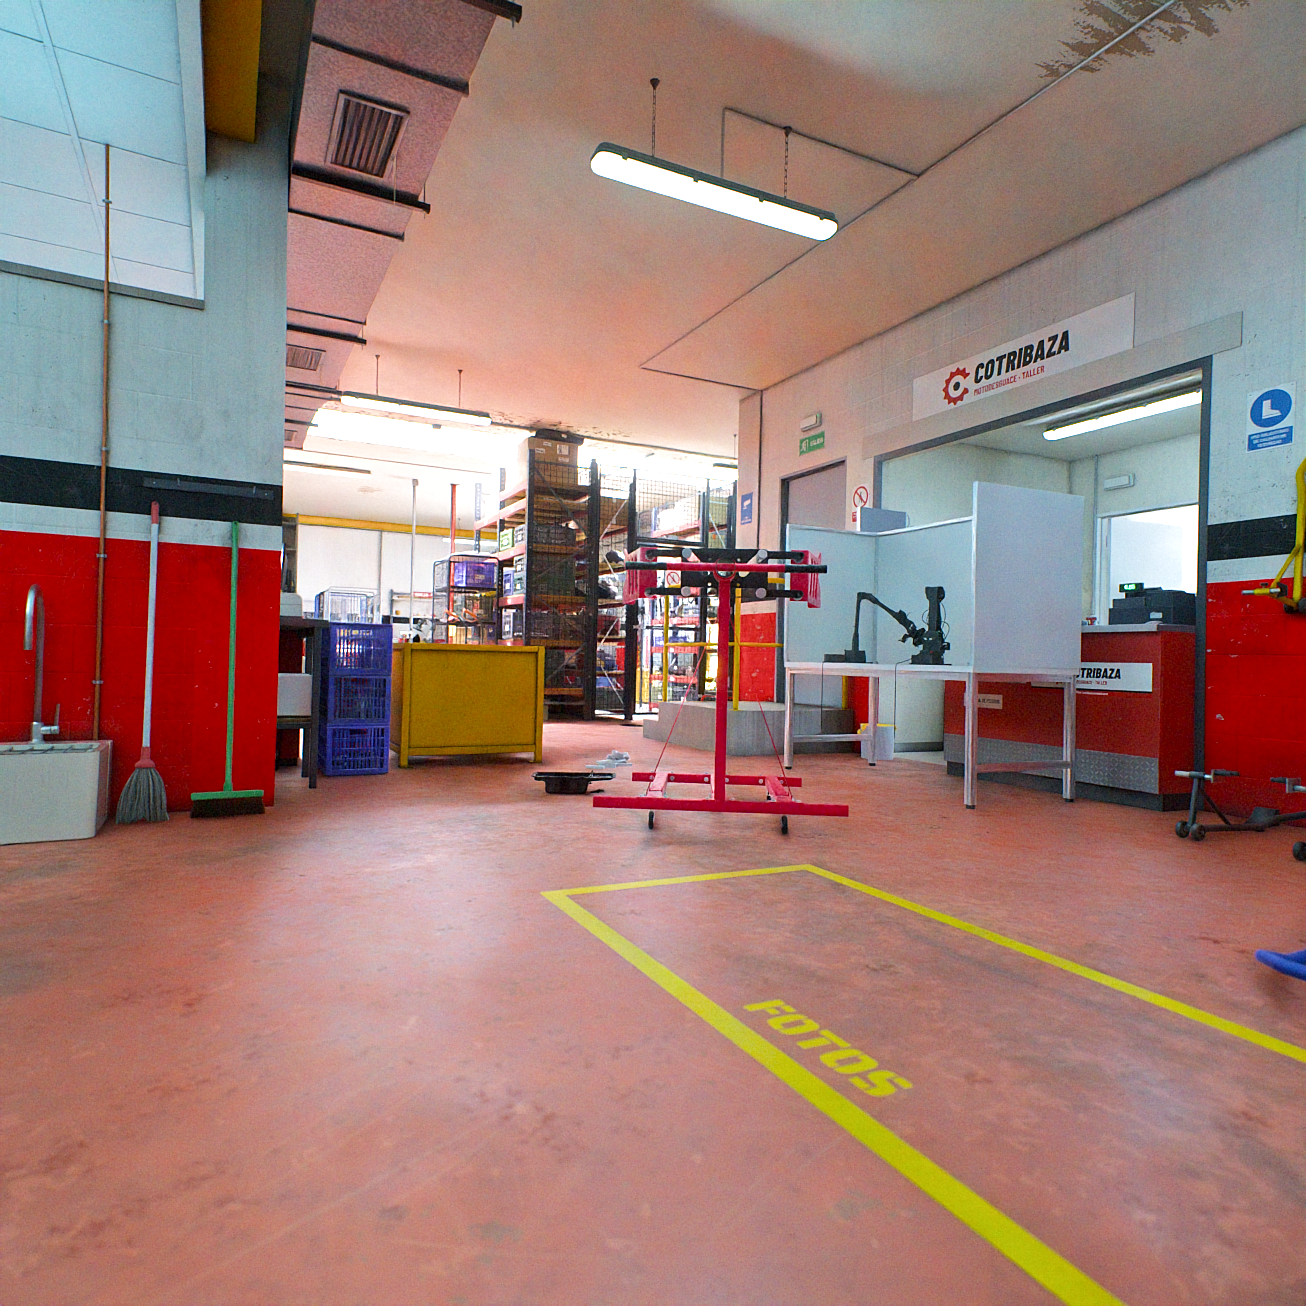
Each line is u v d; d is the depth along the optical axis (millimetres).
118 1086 1435
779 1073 1507
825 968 2025
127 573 3724
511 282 6027
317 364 6500
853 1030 1691
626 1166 1227
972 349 5948
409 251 5617
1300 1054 1668
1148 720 4473
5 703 3541
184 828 3457
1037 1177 1235
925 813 4169
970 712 4341
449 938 2175
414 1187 1173
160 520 3778
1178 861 3290
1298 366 4183
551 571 9618
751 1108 1390
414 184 3999
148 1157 1239
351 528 16831
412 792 4436
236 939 2148
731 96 4023
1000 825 3912
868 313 6419
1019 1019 1772
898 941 2237
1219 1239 1124
